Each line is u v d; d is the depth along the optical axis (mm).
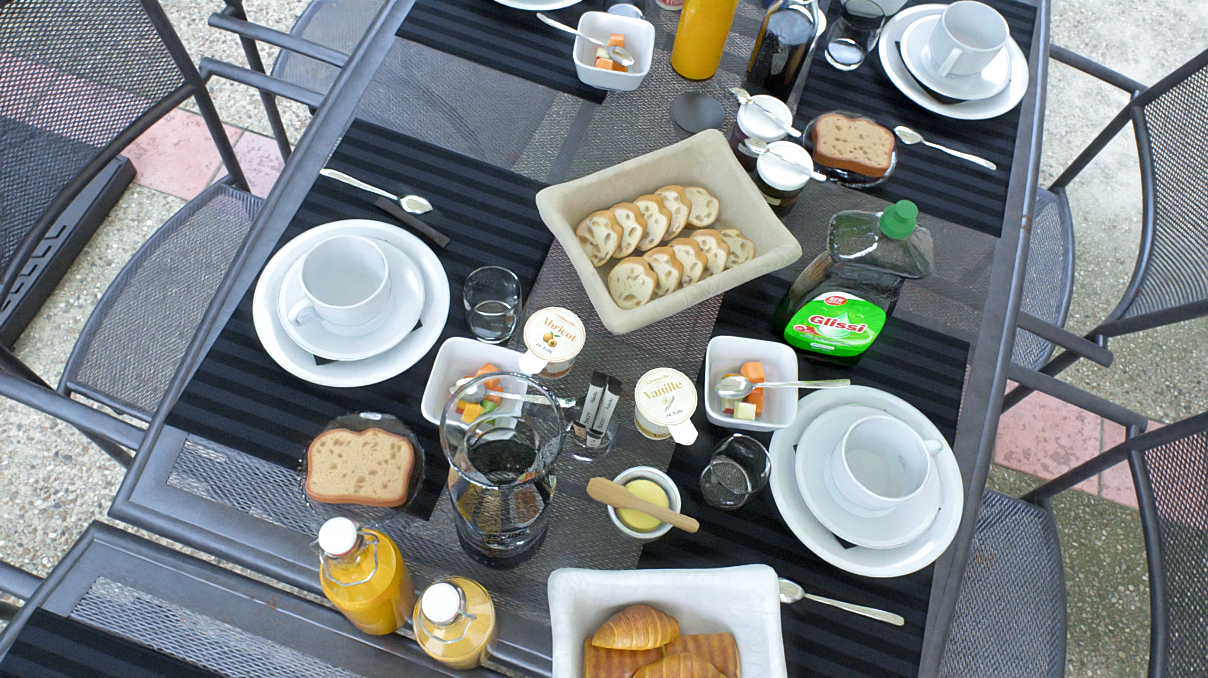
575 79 1190
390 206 1063
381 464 893
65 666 813
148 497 889
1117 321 1195
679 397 922
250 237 1035
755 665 817
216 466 910
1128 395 1912
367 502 883
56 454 1635
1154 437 1113
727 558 916
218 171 1950
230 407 938
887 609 908
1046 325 1199
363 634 850
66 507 1595
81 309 1769
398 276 1002
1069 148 2217
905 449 933
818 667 876
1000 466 1812
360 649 844
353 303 978
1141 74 2358
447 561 889
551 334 941
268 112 1540
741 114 1091
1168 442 1106
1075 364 1935
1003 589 1256
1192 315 1099
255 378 955
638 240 1026
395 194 1079
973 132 1215
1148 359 1958
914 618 907
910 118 1216
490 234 1066
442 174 1099
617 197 1069
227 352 965
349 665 837
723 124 1181
